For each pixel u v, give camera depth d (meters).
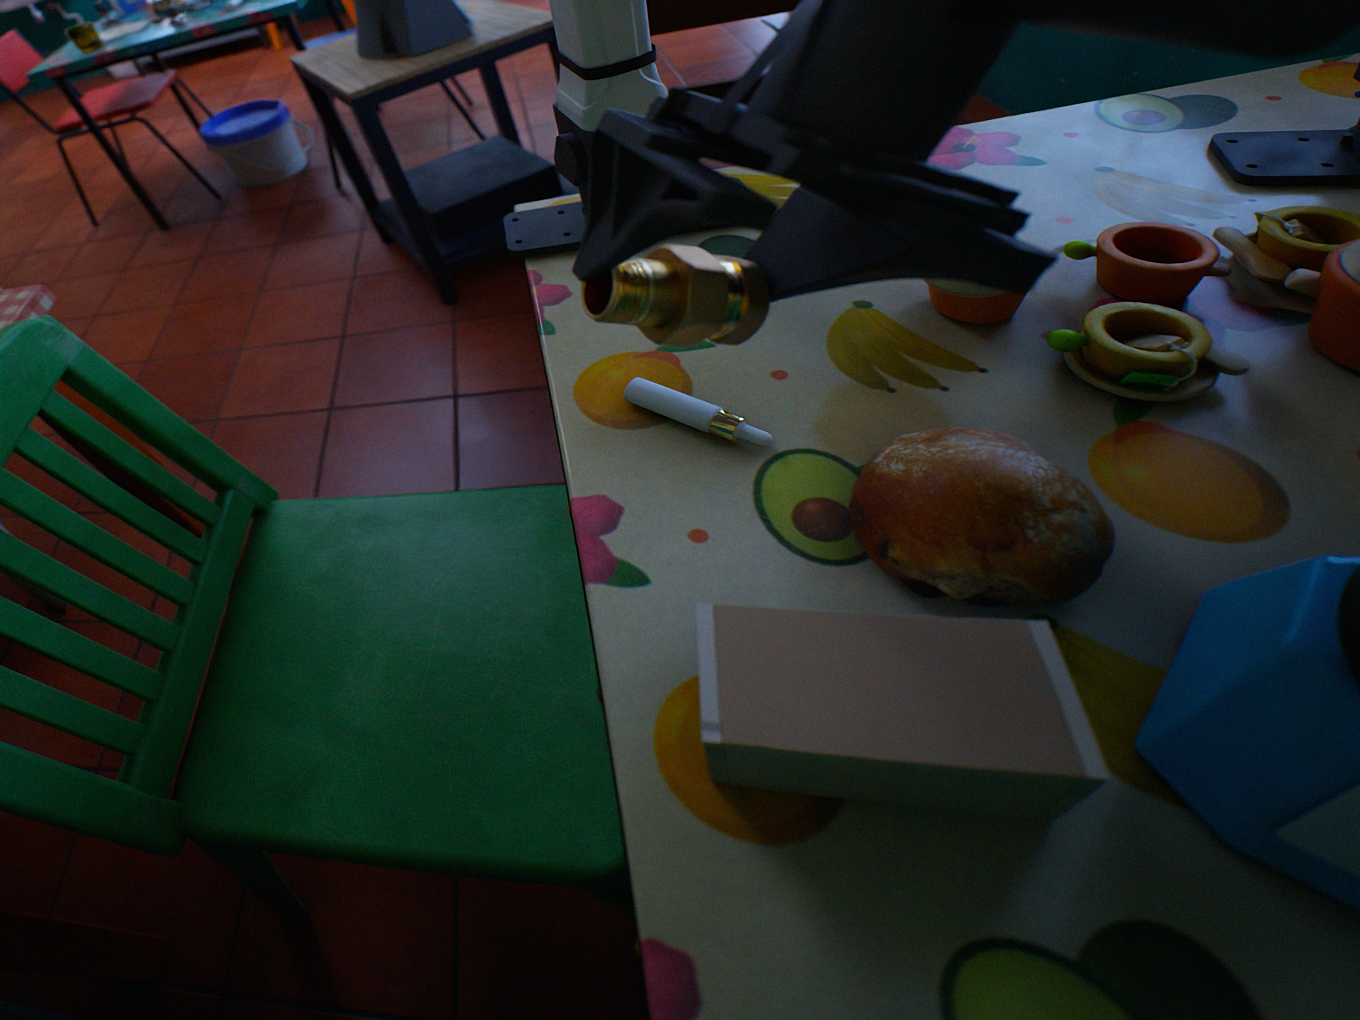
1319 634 0.192
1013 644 0.237
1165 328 0.365
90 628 1.208
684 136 0.272
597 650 0.344
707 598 0.349
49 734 1.052
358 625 0.687
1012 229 0.209
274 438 1.496
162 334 1.957
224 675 0.677
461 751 0.561
